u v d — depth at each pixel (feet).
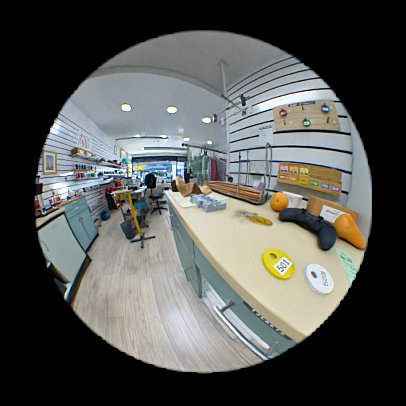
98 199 4.273
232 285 0.231
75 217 1.283
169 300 1.399
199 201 0.836
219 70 1.210
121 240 3.285
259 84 0.682
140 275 1.937
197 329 0.691
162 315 0.919
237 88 1.172
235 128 1.868
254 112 1.232
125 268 1.956
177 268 2.574
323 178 0.528
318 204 0.423
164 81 1.460
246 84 0.909
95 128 2.198
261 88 0.726
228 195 1.422
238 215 0.706
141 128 5.937
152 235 4.065
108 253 2.205
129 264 2.192
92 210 3.373
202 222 0.603
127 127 4.817
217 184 1.565
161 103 3.400
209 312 1.158
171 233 4.617
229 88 1.355
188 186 1.333
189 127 7.671
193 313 1.121
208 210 0.765
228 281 0.252
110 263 1.823
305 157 0.746
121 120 3.492
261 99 0.913
